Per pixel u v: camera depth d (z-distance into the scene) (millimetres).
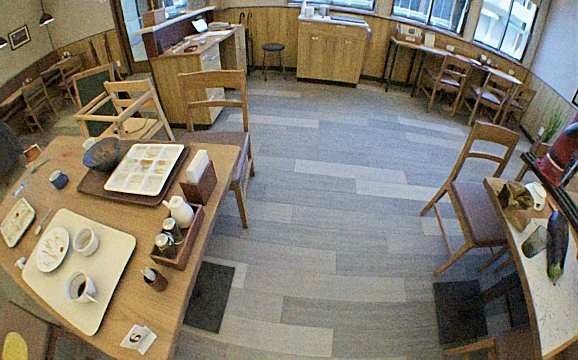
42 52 2688
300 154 1910
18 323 447
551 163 661
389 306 1065
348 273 1216
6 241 445
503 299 963
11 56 1963
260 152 1922
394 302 1078
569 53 1243
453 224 1414
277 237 1381
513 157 2012
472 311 949
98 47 3035
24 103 2134
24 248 467
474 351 790
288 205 1550
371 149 1977
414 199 1584
